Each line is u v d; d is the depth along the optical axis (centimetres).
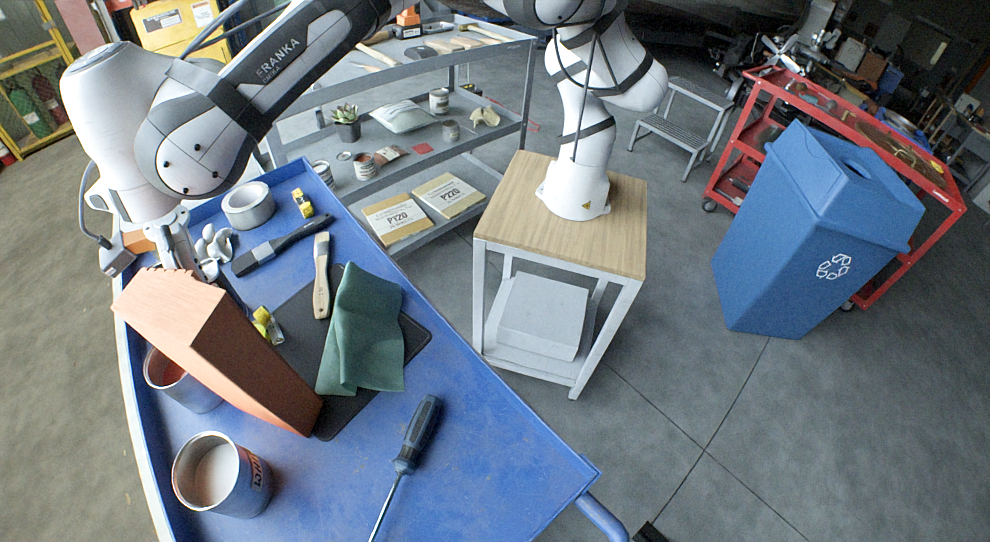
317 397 43.6
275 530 34.4
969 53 575.9
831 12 468.1
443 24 140.5
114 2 180.3
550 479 42.6
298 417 39.6
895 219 93.3
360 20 26.8
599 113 70.9
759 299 134.4
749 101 155.0
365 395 47.2
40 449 82.1
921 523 94.2
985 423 123.1
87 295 129.3
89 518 74.3
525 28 297.7
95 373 106.7
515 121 156.8
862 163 109.8
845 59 392.5
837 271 115.0
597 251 79.9
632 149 247.0
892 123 191.7
